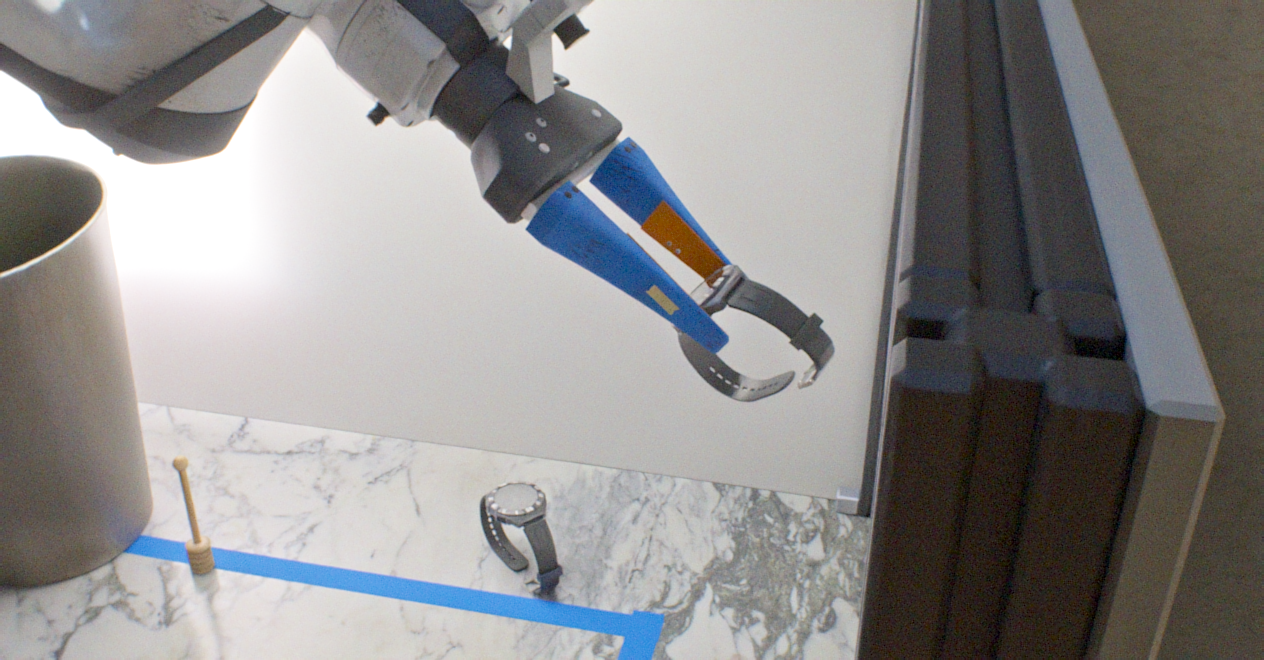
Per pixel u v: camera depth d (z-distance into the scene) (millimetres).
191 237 1111
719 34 906
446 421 1142
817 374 624
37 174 1022
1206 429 93
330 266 1090
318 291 1106
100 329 922
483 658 906
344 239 1072
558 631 931
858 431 1040
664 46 920
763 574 990
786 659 905
